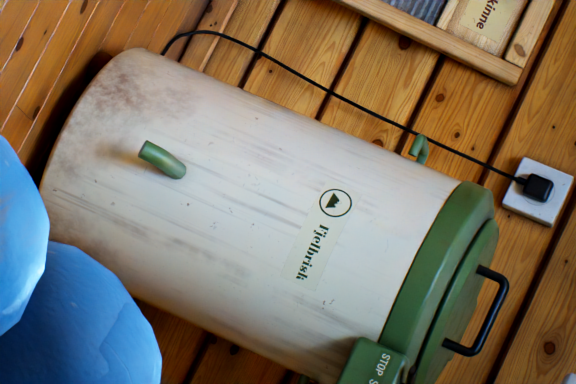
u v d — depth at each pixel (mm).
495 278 2278
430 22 2718
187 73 2435
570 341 2597
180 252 2302
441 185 2305
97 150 2336
